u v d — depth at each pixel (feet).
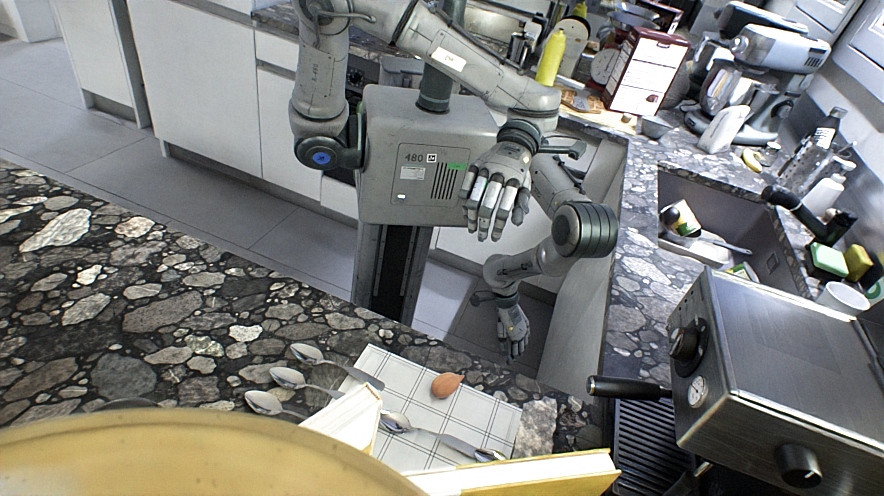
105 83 8.528
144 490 0.723
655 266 3.614
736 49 5.437
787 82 5.755
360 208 3.219
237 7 6.247
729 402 1.506
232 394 2.162
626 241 3.799
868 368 1.716
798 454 1.490
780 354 1.677
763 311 1.850
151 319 2.377
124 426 0.723
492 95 2.334
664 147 5.475
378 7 2.142
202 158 8.202
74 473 0.696
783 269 4.269
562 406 2.472
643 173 4.831
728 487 1.935
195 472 0.736
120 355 2.200
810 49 5.441
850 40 5.696
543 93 2.308
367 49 5.972
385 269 4.431
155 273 2.601
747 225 5.221
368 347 2.505
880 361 1.720
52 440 0.692
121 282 2.511
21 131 8.115
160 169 8.090
